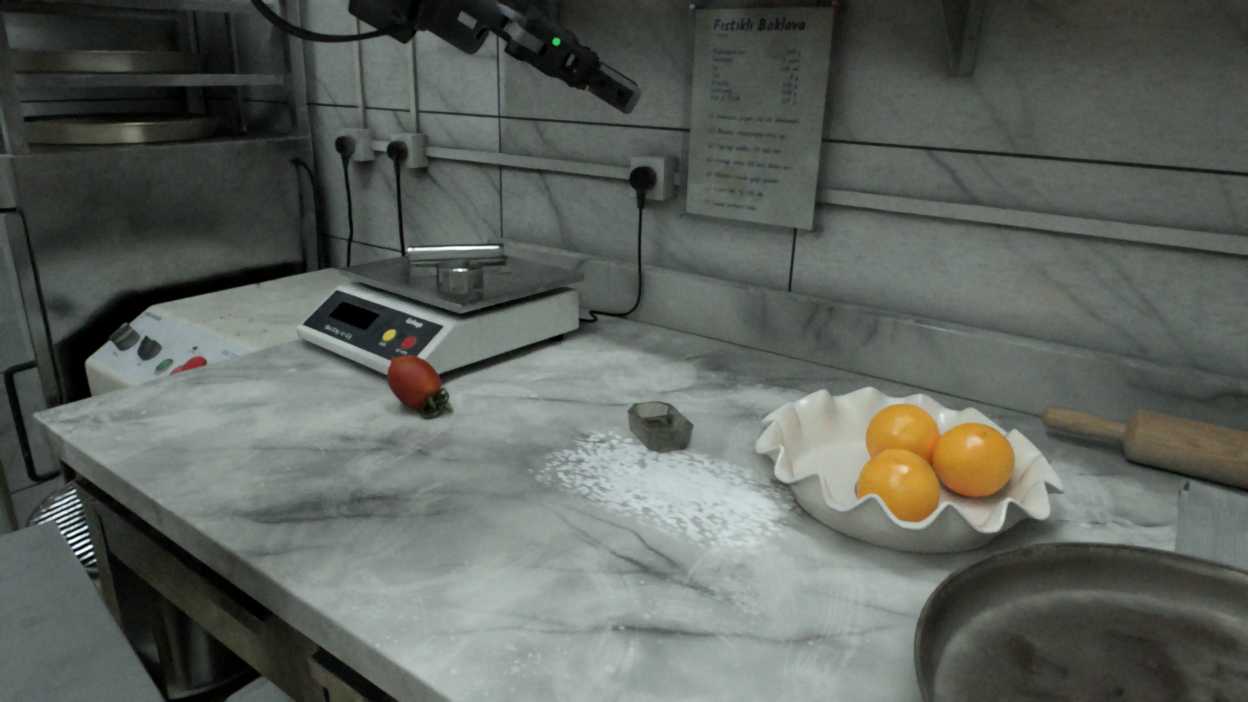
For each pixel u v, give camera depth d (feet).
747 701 1.742
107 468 2.682
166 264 5.060
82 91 5.944
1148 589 2.108
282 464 2.724
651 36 4.028
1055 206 3.147
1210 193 2.837
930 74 3.298
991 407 3.343
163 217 4.982
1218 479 2.698
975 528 2.130
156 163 4.878
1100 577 2.130
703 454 2.873
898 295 3.617
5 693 1.777
